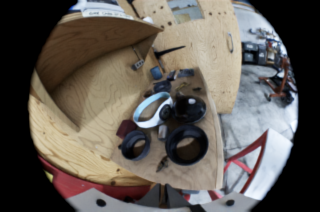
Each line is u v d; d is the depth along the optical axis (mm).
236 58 486
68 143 120
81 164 137
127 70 416
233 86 716
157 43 725
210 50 578
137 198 285
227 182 436
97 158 210
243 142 650
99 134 241
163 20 493
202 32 474
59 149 79
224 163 626
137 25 166
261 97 812
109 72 305
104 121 273
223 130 935
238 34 301
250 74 1333
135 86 477
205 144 164
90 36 78
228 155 666
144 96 454
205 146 160
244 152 299
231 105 910
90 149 189
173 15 432
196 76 447
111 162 263
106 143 261
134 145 266
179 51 722
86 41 82
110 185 201
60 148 84
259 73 1159
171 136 206
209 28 413
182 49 693
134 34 245
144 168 192
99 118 253
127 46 404
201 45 581
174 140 213
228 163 490
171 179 149
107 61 287
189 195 367
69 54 64
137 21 137
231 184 388
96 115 243
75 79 159
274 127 376
